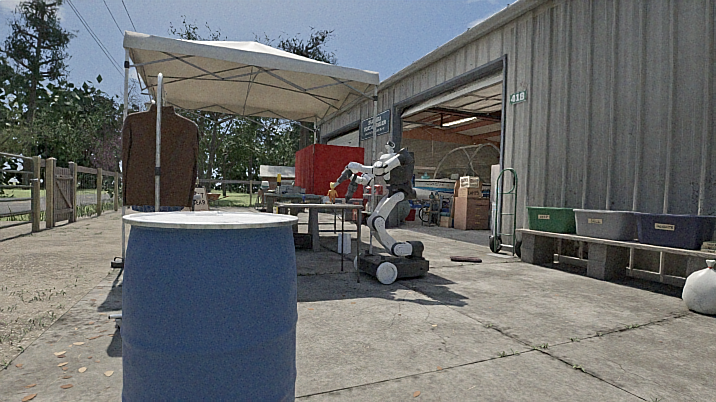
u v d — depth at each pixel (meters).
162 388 0.799
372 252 5.136
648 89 3.772
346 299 2.818
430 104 8.007
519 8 5.211
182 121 2.562
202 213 1.097
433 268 4.125
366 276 3.628
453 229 9.098
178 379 0.796
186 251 0.801
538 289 3.279
